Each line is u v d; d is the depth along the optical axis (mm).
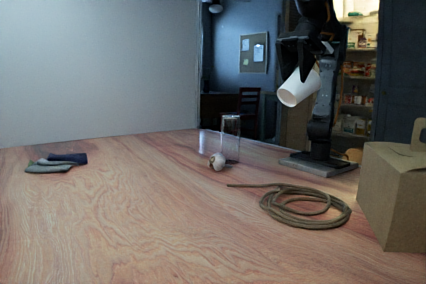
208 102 4782
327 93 935
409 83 2371
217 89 5945
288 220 593
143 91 1468
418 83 2308
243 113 4797
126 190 751
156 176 864
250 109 5295
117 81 1382
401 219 459
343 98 3577
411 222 456
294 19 2935
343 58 927
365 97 3238
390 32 2426
